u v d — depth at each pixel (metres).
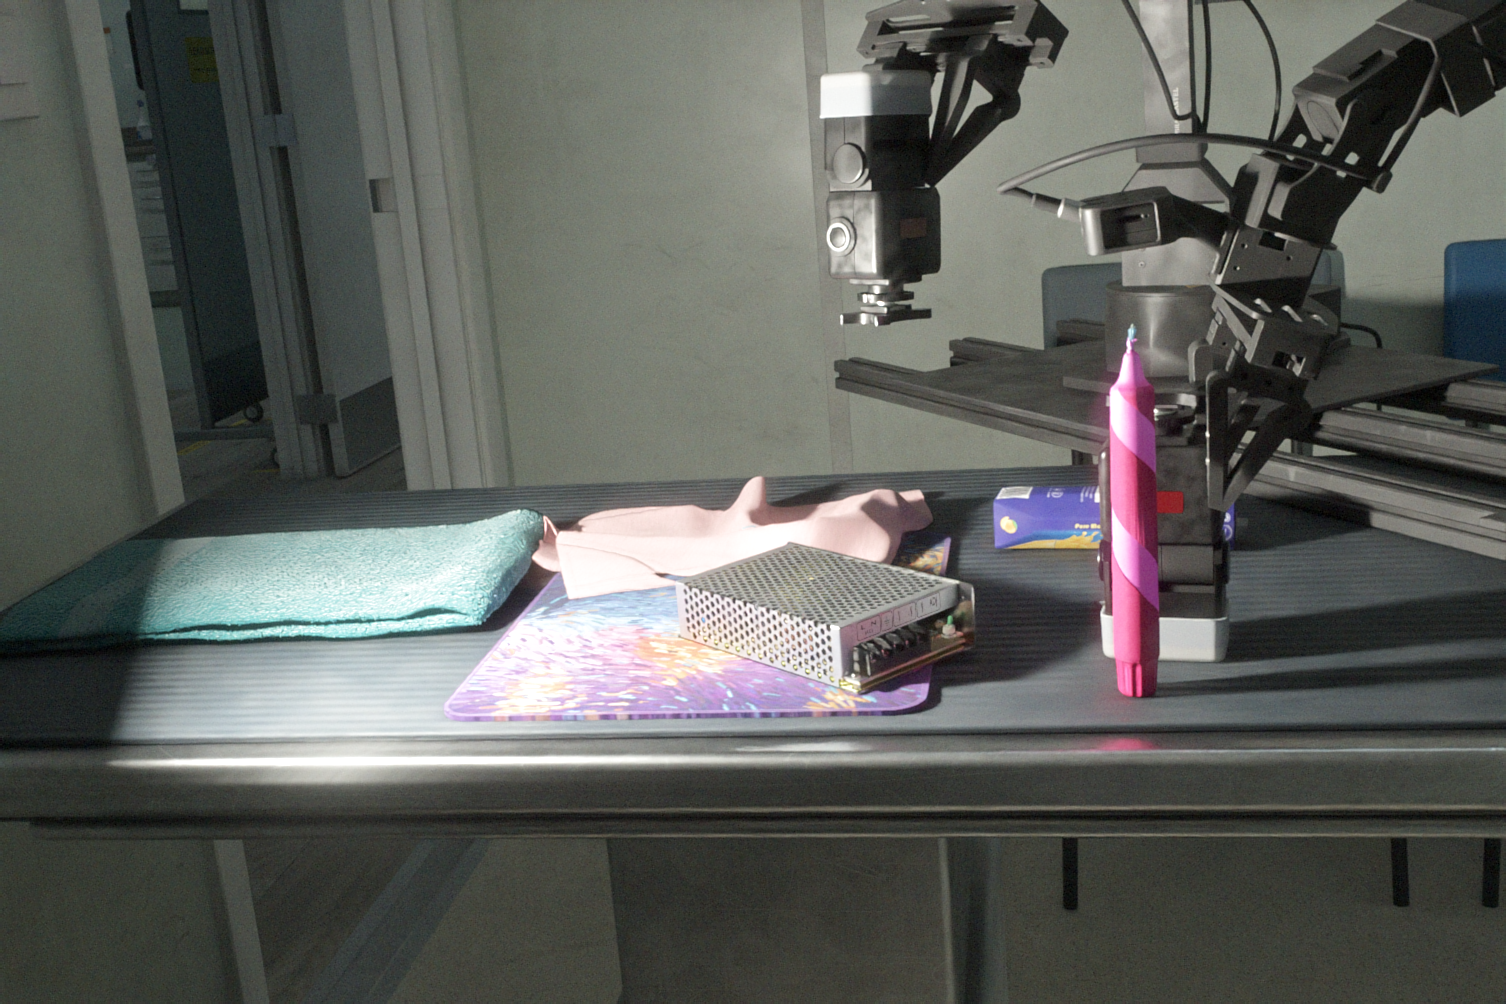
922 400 1.640
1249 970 2.154
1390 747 0.839
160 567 1.226
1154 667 0.908
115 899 1.604
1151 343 1.486
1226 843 2.486
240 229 5.682
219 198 5.544
